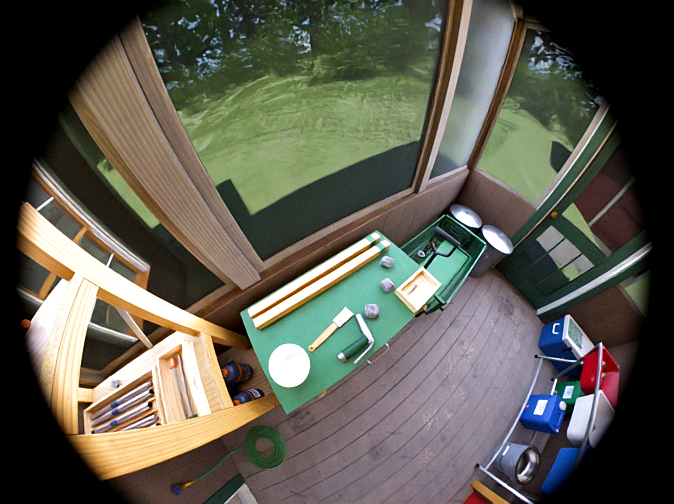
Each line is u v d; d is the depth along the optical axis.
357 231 0.760
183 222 0.291
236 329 0.699
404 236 1.228
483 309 1.272
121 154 0.126
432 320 1.288
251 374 0.655
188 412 0.272
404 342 1.208
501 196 1.089
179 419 0.254
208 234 0.355
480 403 0.802
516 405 0.690
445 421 0.789
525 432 0.520
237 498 0.465
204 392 0.320
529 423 0.508
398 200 0.863
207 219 0.329
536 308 1.144
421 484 0.526
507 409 0.700
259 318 0.524
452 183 1.131
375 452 0.733
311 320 0.550
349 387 1.041
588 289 0.544
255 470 0.639
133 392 0.253
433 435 0.744
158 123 0.154
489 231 1.176
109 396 0.205
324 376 0.440
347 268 0.627
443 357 1.092
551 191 0.664
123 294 0.204
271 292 0.678
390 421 0.861
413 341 1.203
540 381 0.723
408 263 0.666
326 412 0.937
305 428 0.866
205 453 0.552
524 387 0.753
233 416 0.312
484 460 0.513
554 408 0.401
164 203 0.237
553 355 0.753
